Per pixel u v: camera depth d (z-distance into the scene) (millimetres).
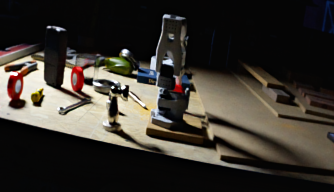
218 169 805
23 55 1489
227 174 806
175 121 924
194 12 4348
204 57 4478
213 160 823
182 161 809
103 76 1401
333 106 1348
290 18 4354
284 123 1166
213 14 4362
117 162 811
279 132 1063
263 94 1483
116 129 884
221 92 1433
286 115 1226
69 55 1563
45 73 1159
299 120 1234
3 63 1309
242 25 3972
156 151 817
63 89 1144
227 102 1298
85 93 1145
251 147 904
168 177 808
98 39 4376
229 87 1551
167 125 912
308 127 1170
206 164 805
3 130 823
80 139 820
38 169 835
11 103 933
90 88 1210
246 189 798
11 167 842
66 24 4349
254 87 1590
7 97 972
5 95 985
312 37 4308
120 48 1938
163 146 852
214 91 1428
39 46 1659
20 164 837
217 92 1421
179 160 809
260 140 966
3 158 839
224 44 3822
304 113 1297
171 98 941
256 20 4372
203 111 1173
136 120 991
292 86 1707
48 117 891
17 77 949
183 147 867
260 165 835
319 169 839
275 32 4401
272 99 1424
